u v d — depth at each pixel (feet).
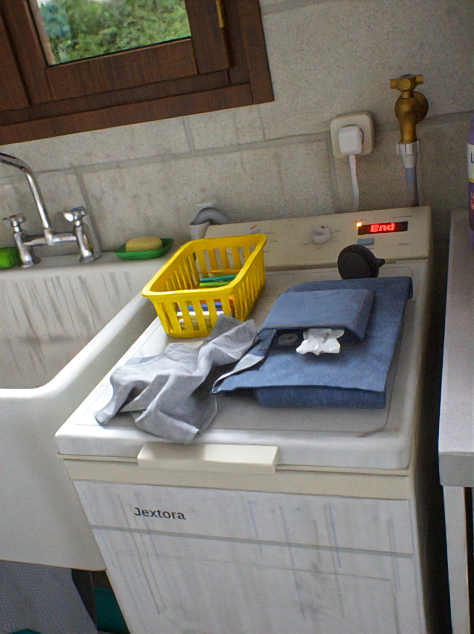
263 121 3.652
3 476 3.009
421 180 3.556
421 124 3.419
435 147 3.450
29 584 3.477
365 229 3.434
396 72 3.324
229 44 3.515
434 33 3.188
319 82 3.460
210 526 2.389
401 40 3.246
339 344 2.268
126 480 2.393
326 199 3.769
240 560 2.432
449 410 1.958
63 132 4.031
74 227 4.150
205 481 2.271
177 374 2.238
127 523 2.525
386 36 3.257
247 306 2.942
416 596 2.251
